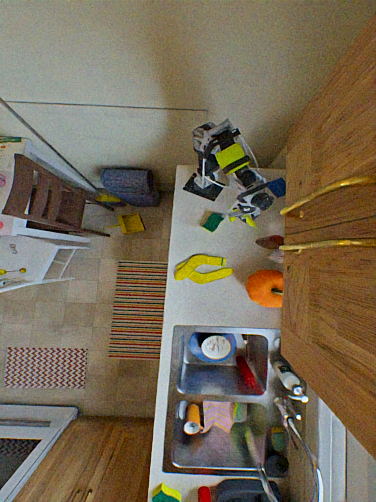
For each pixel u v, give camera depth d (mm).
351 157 186
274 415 731
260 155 1101
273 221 803
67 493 1024
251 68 597
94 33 519
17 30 519
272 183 806
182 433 838
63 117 854
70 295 1660
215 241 793
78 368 1599
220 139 424
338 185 149
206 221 801
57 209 1054
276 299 640
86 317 1644
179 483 709
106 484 1070
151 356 1613
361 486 495
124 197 1436
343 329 176
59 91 714
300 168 271
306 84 643
